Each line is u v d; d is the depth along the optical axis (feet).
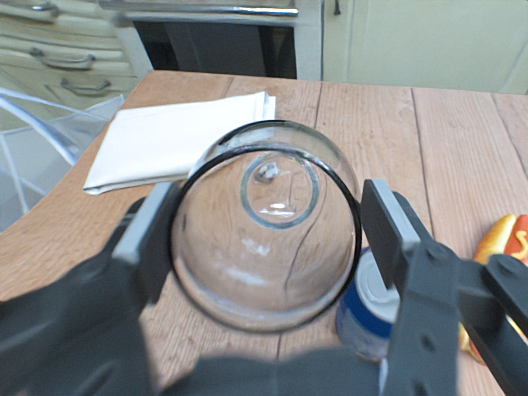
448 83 3.014
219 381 0.171
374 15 2.580
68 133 4.195
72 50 3.154
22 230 1.106
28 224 1.120
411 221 0.337
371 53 2.848
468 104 1.602
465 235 1.110
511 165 1.331
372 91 1.669
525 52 2.678
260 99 1.205
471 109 1.576
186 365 0.835
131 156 1.184
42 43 3.151
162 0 2.499
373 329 0.589
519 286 0.243
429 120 1.517
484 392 0.809
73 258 1.032
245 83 1.703
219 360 0.184
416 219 0.340
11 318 0.219
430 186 1.253
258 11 2.305
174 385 0.170
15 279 1.000
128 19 2.655
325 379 0.176
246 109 1.206
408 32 2.663
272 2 2.439
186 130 1.214
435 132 1.462
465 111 1.565
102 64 3.242
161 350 0.858
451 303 0.226
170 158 1.121
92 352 0.165
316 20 2.517
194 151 1.116
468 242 1.092
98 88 3.341
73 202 1.179
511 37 2.594
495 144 1.414
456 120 1.519
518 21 2.485
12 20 2.988
